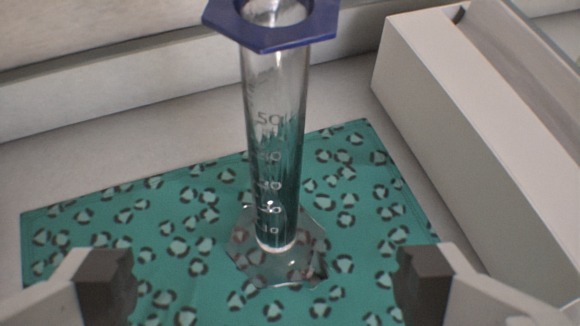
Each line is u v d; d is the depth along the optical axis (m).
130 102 0.346
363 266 0.279
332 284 0.270
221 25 0.129
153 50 0.315
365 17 0.366
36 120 0.323
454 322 0.098
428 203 0.309
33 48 0.290
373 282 0.272
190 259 0.278
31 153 0.324
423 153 0.321
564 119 0.266
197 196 0.306
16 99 0.301
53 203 0.299
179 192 0.307
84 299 0.093
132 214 0.295
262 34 0.127
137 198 0.303
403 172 0.325
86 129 0.340
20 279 0.264
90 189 0.307
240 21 0.130
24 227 0.285
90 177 0.313
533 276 0.235
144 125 0.344
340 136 0.343
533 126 0.258
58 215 0.292
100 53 0.304
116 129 0.341
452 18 0.342
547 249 0.219
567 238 0.212
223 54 0.343
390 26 0.315
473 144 0.260
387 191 0.314
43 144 0.330
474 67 0.288
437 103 0.286
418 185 0.318
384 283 0.272
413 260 0.103
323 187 0.314
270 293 0.266
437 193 0.315
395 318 0.259
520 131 0.255
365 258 0.282
